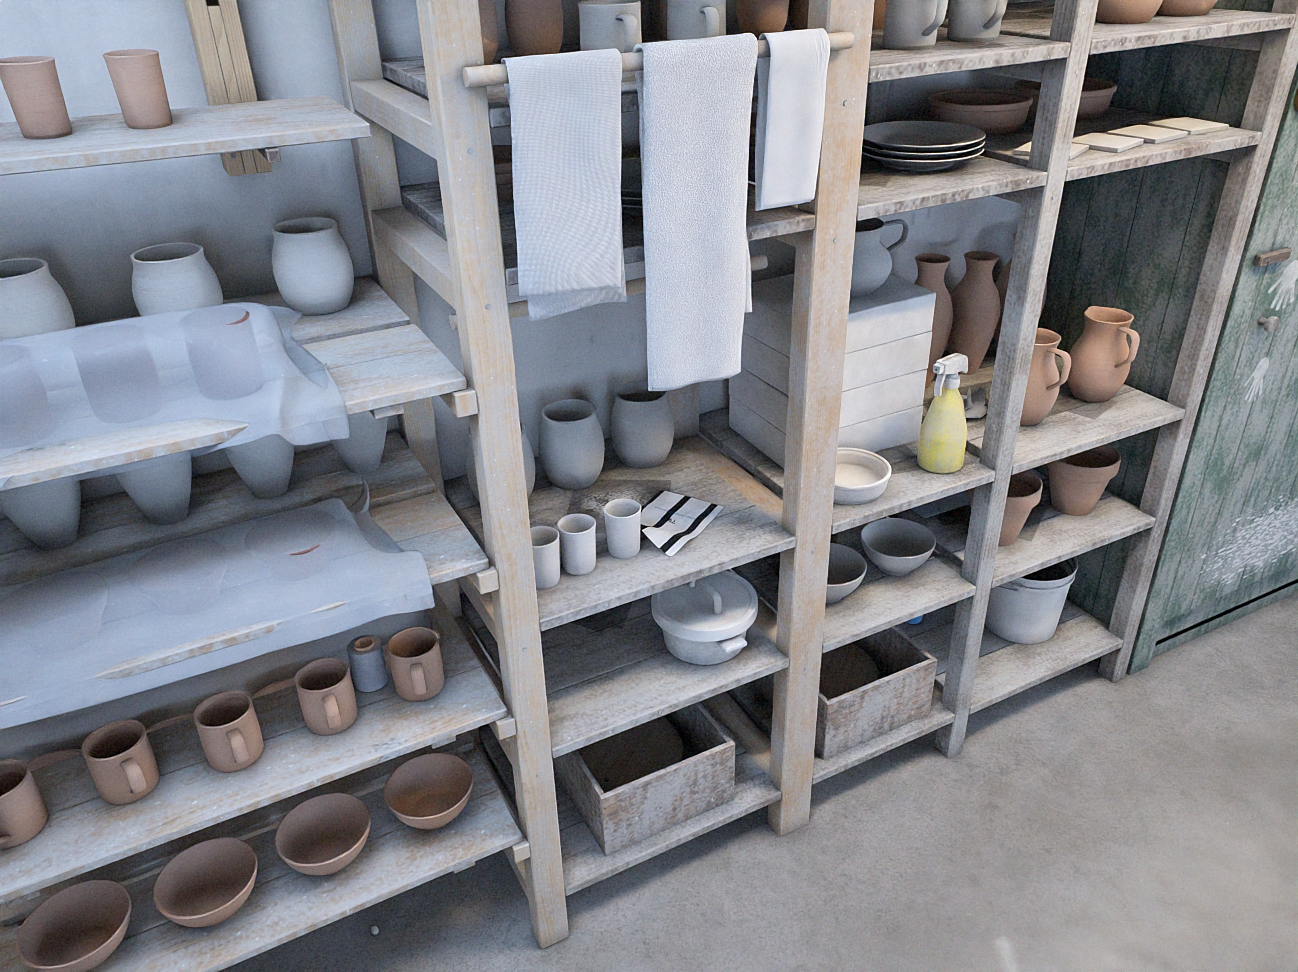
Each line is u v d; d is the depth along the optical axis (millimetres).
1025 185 1724
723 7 1439
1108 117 2123
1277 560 2770
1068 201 2454
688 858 2185
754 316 2003
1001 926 2032
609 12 1356
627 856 2020
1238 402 2335
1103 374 2228
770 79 1371
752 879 2136
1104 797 2312
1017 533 2287
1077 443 2123
